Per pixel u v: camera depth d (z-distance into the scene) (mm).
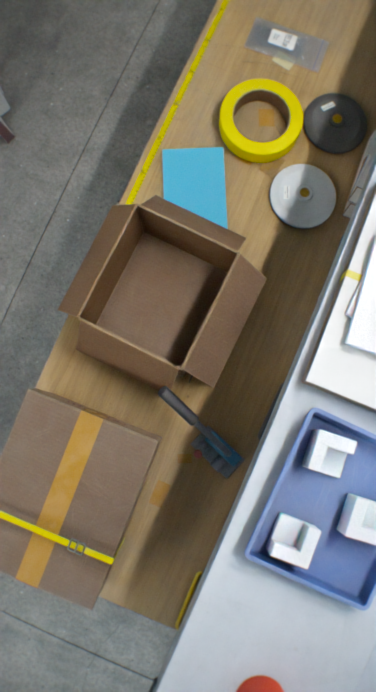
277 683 998
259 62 1669
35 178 2466
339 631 1019
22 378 2373
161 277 1594
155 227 1515
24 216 2448
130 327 1580
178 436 1554
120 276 1594
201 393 1566
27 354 2384
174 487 1539
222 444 1458
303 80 1662
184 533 1526
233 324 1441
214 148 1628
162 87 2508
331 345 1030
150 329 1579
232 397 1564
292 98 1595
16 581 2284
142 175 1632
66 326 1587
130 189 1628
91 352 1461
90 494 1319
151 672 2243
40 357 2382
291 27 1682
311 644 1017
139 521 1530
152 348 1573
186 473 1543
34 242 2435
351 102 1632
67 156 2476
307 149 1639
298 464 1049
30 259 2427
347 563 1029
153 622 2265
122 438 1332
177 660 1015
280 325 1584
